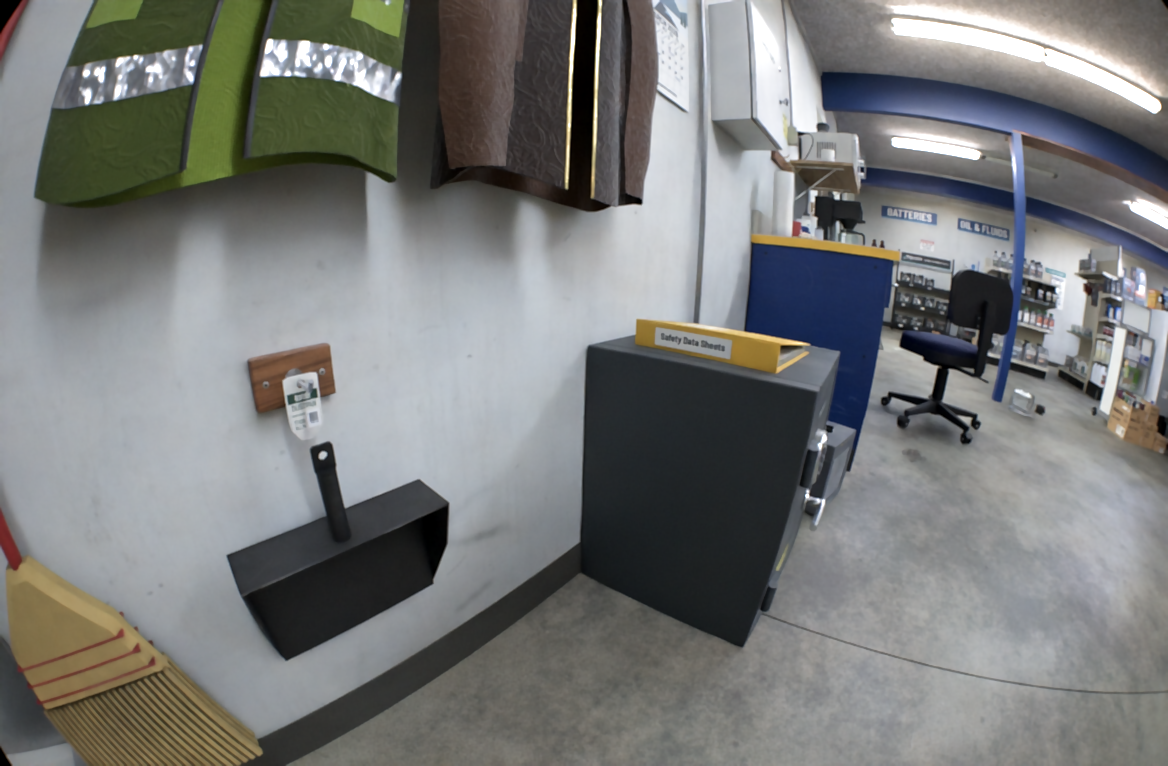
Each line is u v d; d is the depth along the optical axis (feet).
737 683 2.194
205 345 1.021
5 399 0.333
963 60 5.348
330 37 0.822
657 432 2.546
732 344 2.332
